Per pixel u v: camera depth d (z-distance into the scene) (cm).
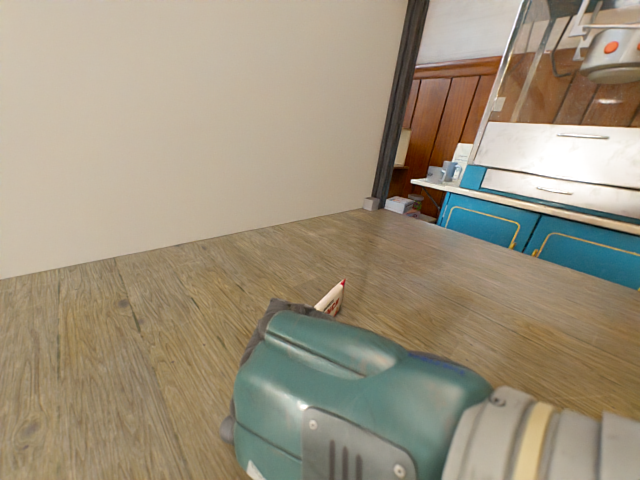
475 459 5.8
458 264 49.6
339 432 8.1
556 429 5.9
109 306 28.9
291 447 9.1
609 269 67.7
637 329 35.9
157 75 34.2
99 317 27.2
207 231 47.6
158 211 40.5
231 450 17.4
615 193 65.1
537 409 6.6
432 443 6.8
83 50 28.8
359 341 9.4
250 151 47.6
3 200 28.9
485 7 117.1
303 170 58.5
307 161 58.3
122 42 30.7
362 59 58.3
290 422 9.1
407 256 50.5
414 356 9.0
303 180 59.6
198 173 42.6
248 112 44.6
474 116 128.0
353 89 59.9
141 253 40.5
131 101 33.3
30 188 30.0
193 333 26.6
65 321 26.2
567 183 71.2
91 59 29.5
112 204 36.0
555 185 73.2
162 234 42.2
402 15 62.0
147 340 25.1
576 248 71.6
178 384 21.3
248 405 10.3
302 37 46.3
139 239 40.1
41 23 26.2
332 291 29.3
